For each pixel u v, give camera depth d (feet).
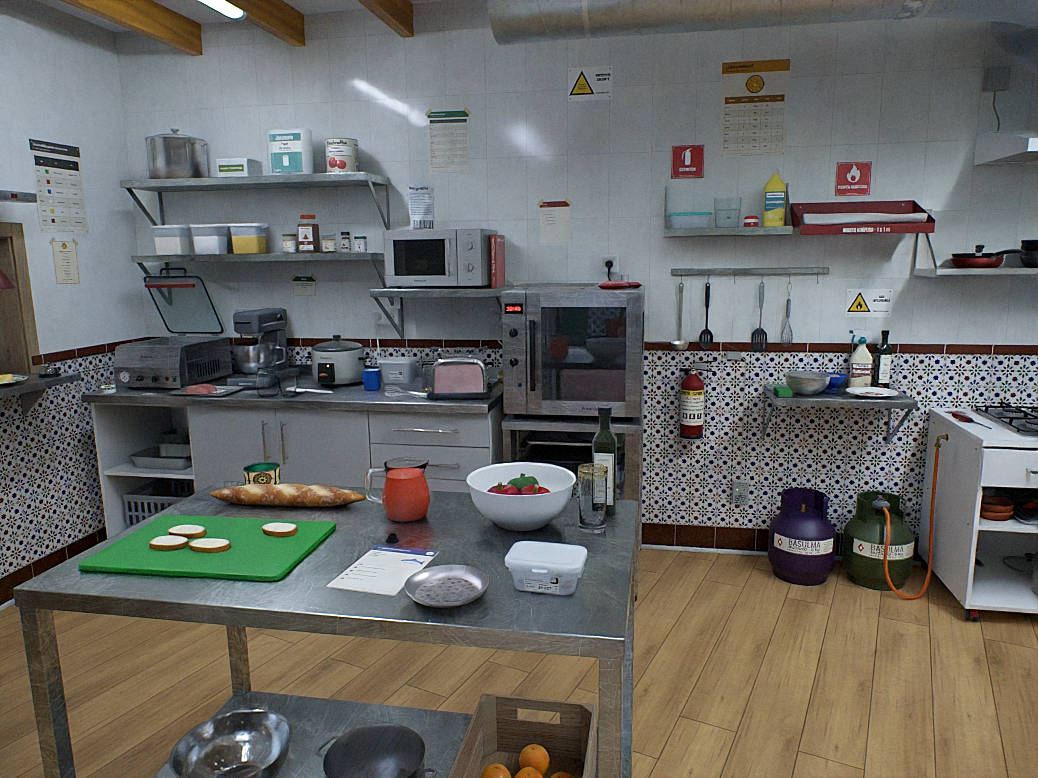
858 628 9.670
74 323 11.753
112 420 11.955
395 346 12.545
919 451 11.311
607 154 11.369
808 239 11.058
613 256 11.504
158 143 11.669
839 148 10.755
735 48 10.768
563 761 6.131
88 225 11.998
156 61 12.440
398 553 5.149
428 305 12.339
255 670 8.867
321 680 8.641
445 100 11.673
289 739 5.878
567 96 11.322
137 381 11.653
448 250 10.642
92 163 12.055
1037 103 10.195
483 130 11.649
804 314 11.263
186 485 13.031
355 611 4.332
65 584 4.740
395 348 12.580
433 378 10.494
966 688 8.324
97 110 12.138
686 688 8.392
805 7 7.085
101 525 12.386
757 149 10.951
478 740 6.009
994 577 10.492
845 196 10.857
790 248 11.128
